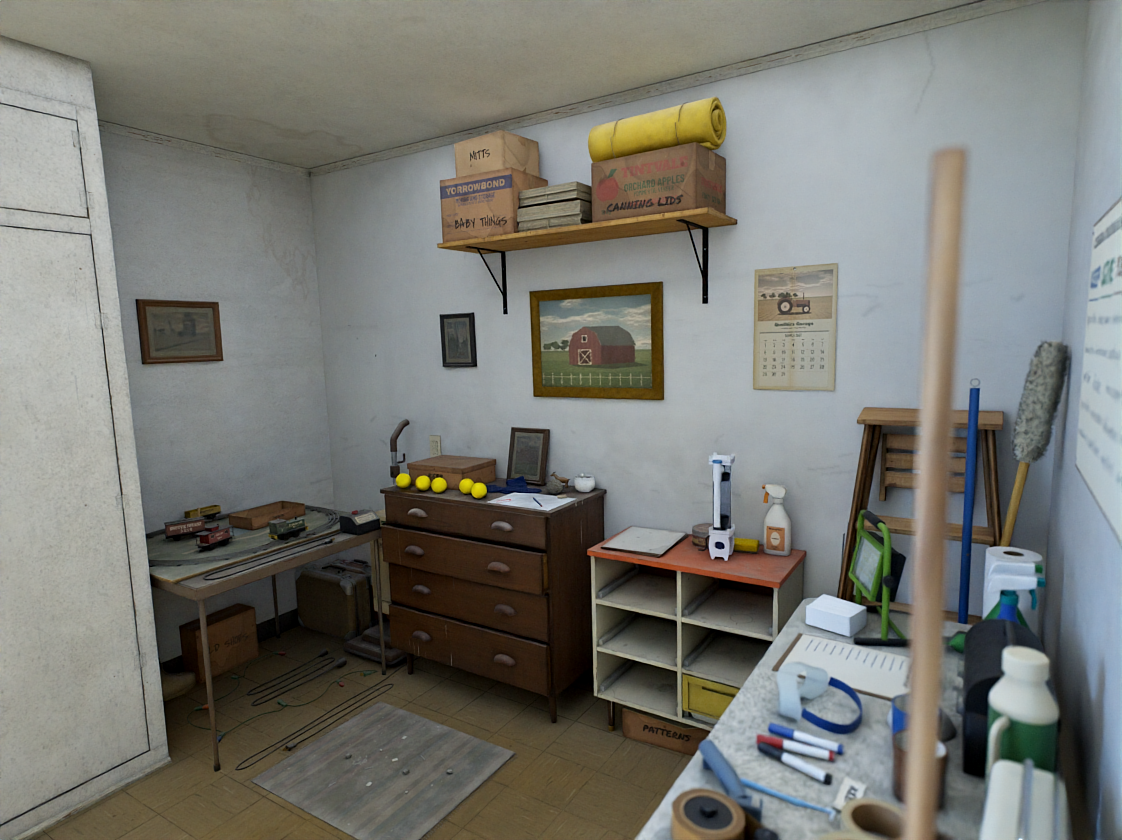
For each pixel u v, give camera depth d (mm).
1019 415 1795
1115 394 1026
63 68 2146
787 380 2400
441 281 3219
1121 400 976
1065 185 1929
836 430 2340
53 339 2150
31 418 2112
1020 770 956
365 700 2903
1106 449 1076
